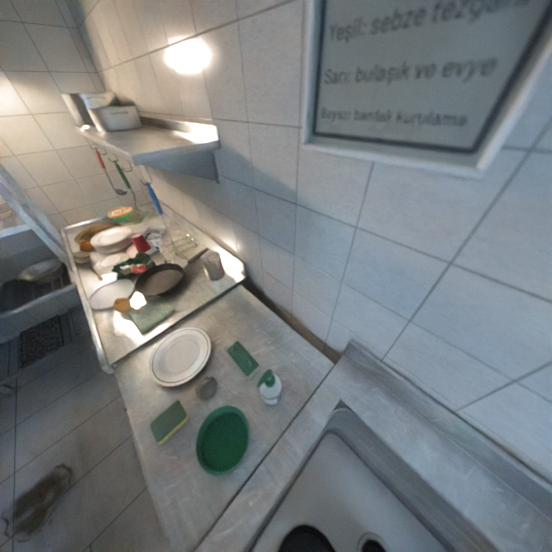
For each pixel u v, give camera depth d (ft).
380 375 2.205
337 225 1.784
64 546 3.204
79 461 3.948
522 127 0.860
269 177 2.117
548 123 0.814
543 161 0.863
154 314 3.030
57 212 5.030
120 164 5.465
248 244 3.171
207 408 2.208
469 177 0.996
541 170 0.877
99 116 3.077
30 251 5.003
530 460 1.529
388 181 1.327
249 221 2.823
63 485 3.708
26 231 4.807
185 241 4.606
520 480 1.572
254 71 1.655
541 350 1.169
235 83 1.855
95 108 3.327
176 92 2.614
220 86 2.008
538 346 1.170
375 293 1.836
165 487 1.772
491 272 1.165
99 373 5.196
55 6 3.795
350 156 1.354
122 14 2.662
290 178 1.918
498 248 1.095
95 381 5.052
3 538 3.279
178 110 2.787
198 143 2.265
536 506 1.579
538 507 1.571
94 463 3.921
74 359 5.493
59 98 4.290
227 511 1.620
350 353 2.419
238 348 2.449
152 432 1.983
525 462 1.565
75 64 4.240
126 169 5.602
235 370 2.501
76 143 4.741
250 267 3.523
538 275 1.034
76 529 3.327
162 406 2.234
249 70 1.684
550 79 0.765
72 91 4.368
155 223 5.292
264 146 1.963
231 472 1.831
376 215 1.491
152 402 2.266
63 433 4.285
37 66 3.941
